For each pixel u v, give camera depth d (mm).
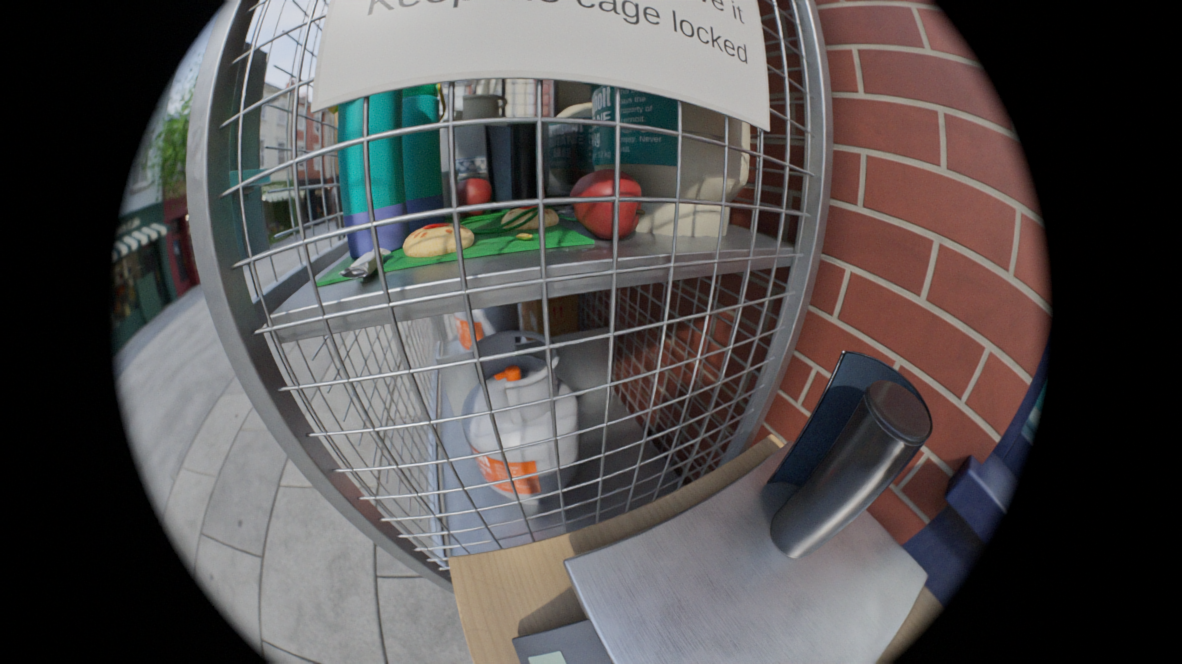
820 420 192
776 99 285
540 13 107
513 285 180
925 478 128
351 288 171
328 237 124
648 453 754
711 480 290
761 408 380
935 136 93
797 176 303
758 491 227
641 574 169
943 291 135
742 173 268
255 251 157
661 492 633
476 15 96
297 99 79
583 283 216
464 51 106
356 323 164
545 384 496
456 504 585
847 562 116
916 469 147
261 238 166
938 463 116
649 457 741
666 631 117
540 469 511
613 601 148
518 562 208
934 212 130
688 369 629
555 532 541
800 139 277
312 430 170
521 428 492
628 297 775
